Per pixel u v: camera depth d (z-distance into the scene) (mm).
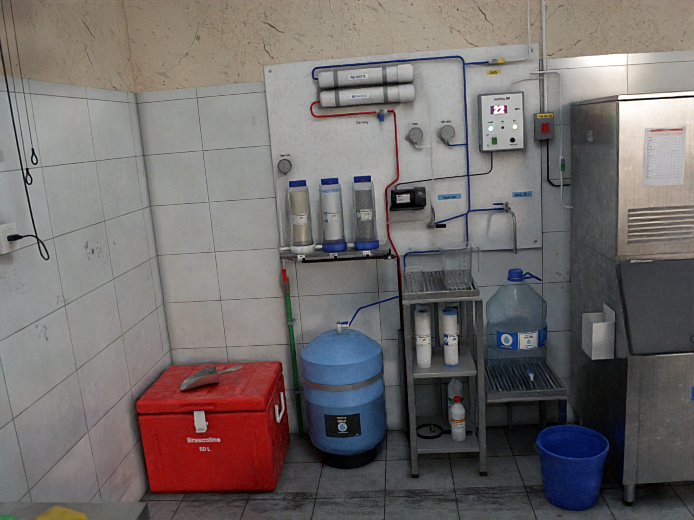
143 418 2638
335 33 2778
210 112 2890
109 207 2571
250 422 2603
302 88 2825
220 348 3139
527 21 2707
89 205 2401
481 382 2592
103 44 2590
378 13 2746
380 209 2917
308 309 3061
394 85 2793
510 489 2567
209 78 2861
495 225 2894
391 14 2743
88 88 2435
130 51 2861
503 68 2742
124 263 2685
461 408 2700
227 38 2816
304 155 2889
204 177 2958
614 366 2354
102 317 2455
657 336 2172
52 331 2091
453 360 2644
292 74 2815
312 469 2848
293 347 3050
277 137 2881
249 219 2986
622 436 2296
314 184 2915
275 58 2820
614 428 2385
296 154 2891
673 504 2360
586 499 2367
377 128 2839
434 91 2785
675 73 2702
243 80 2852
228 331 3117
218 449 2642
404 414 3080
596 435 2489
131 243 2767
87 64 2442
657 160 2183
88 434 2284
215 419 2613
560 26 2701
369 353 2741
